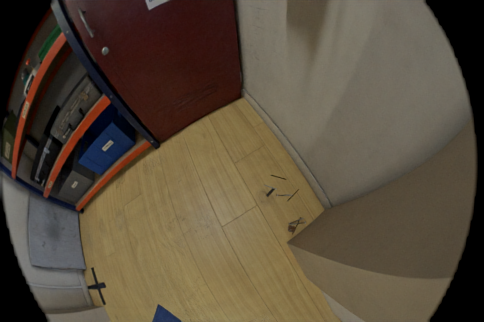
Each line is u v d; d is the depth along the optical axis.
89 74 0.247
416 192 0.091
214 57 0.550
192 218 0.619
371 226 0.168
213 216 0.616
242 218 0.603
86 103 0.327
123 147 0.658
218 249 0.557
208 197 0.652
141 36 0.299
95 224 0.620
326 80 0.290
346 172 0.369
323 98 0.335
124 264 0.522
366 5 0.069
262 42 0.424
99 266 0.493
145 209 0.650
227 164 0.708
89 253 0.523
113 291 0.431
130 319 0.359
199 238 0.581
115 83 0.364
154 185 0.700
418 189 0.088
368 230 0.167
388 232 0.111
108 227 0.612
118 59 0.304
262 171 0.678
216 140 0.768
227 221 0.603
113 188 0.718
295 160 0.658
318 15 0.181
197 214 0.625
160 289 0.478
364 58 0.156
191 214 0.627
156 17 0.275
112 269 0.499
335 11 0.139
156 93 0.531
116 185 0.725
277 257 0.522
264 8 0.294
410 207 0.091
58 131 0.250
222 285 0.490
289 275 0.482
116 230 0.605
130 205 0.664
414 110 0.095
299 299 0.425
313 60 0.289
